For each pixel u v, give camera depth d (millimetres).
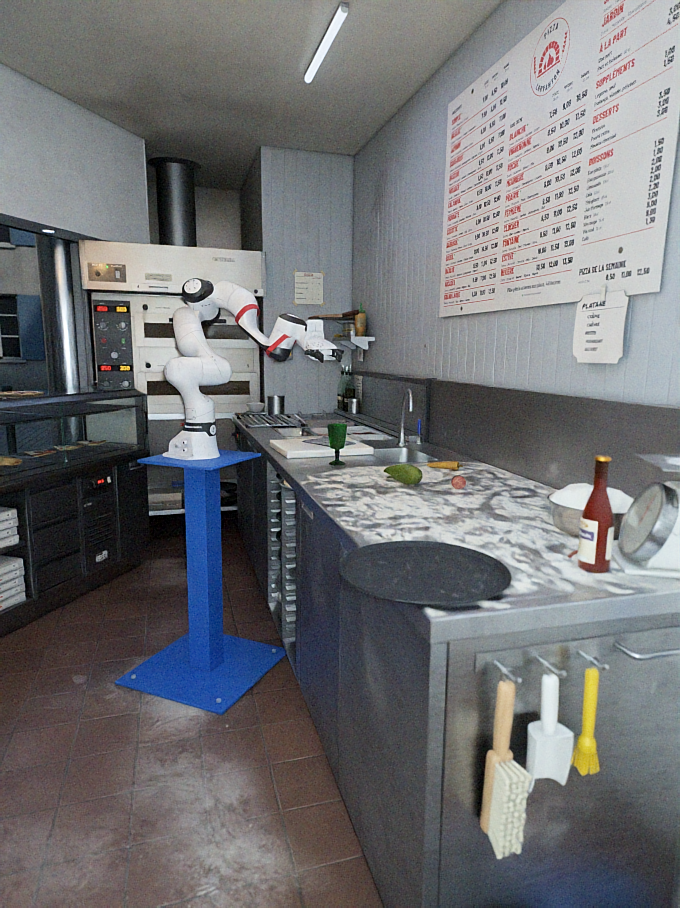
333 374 4064
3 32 2457
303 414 3956
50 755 1987
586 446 1745
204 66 2687
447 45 2477
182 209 4064
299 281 3892
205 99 3035
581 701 1128
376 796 1337
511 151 2126
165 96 3012
